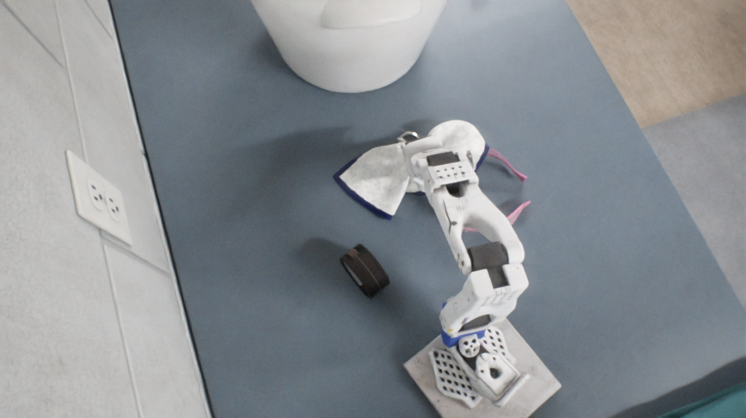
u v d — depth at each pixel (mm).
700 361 684
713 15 1877
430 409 652
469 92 804
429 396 643
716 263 729
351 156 761
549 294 706
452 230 481
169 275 688
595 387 668
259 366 661
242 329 675
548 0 869
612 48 1809
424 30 671
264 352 667
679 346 690
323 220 728
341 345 674
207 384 652
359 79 740
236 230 718
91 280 439
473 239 727
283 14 613
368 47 643
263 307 685
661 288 715
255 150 758
